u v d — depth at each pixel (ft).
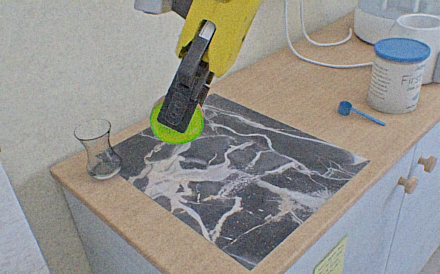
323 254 2.374
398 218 3.275
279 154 2.608
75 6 2.462
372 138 2.688
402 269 4.129
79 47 2.574
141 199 2.359
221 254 2.012
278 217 2.179
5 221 2.009
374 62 2.859
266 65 3.635
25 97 2.453
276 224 2.141
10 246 2.079
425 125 2.768
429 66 3.102
